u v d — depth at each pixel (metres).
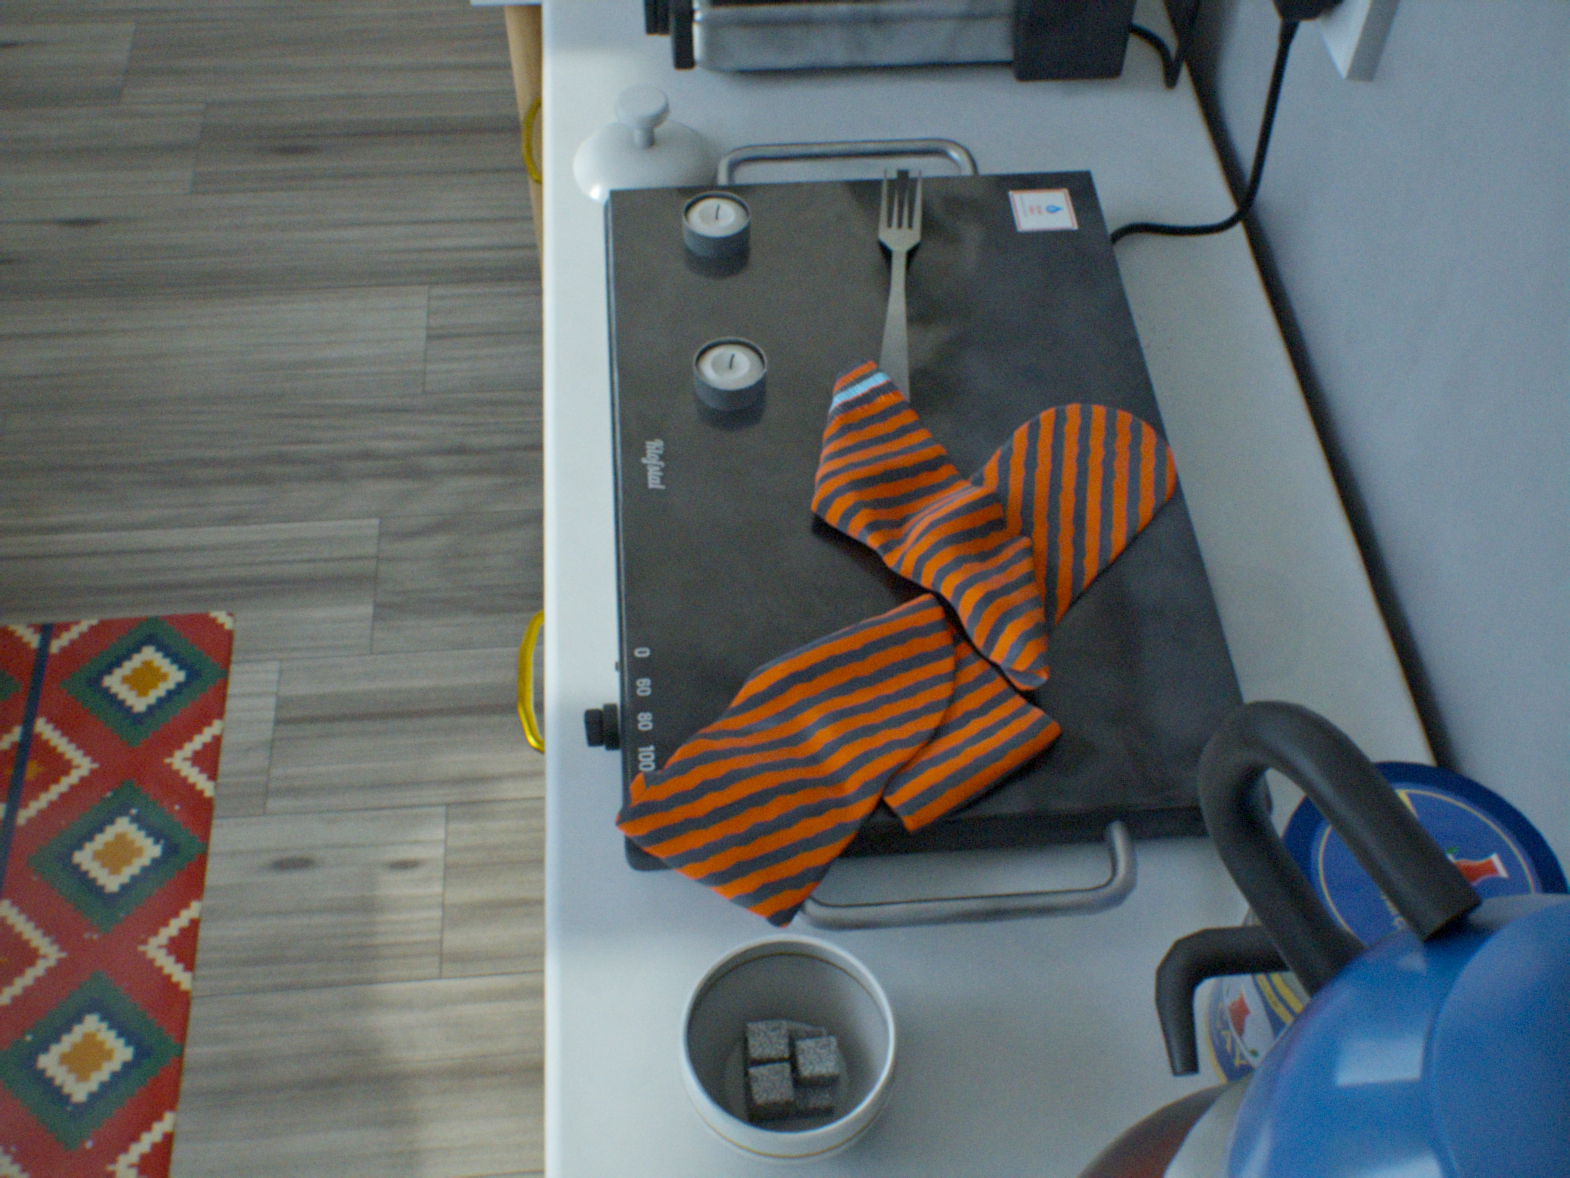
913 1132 0.762
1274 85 0.999
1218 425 1.017
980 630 0.855
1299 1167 0.344
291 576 2.005
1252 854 0.412
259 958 1.722
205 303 2.267
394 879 1.777
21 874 1.766
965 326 1.007
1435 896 0.355
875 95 1.194
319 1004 1.695
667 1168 0.750
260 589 1.993
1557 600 0.789
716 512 0.920
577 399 1.018
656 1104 0.767
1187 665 0.867
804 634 0.874
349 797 1.833
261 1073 1.653
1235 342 1.058
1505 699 0.843
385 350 2.224
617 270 1.029
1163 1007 0.536
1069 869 0.841
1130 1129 0.525
